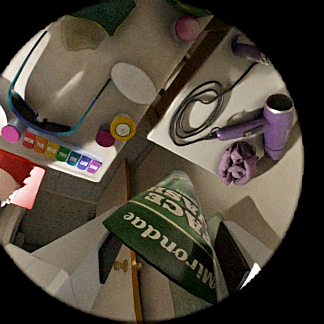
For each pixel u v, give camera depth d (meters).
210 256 0.062
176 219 0.069
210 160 0.454
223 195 0.577
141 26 0.209
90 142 0.338
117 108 0.295
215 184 0.629
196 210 0.086
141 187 1.184
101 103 0.284
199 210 0.089
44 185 1.535
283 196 0.387
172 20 0.206
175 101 0.320
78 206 1.849
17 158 0.481
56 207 1.817
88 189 1.656
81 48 0.218
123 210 0.063
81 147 0.344
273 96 0.311
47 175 1.447
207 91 0.306
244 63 0.275
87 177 0.408
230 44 0.248
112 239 0.054
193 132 0.372
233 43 0.239
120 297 0.672
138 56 0.239
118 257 0.847
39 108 0.272
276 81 0.302
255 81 0.302
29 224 2.047
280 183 0.409
